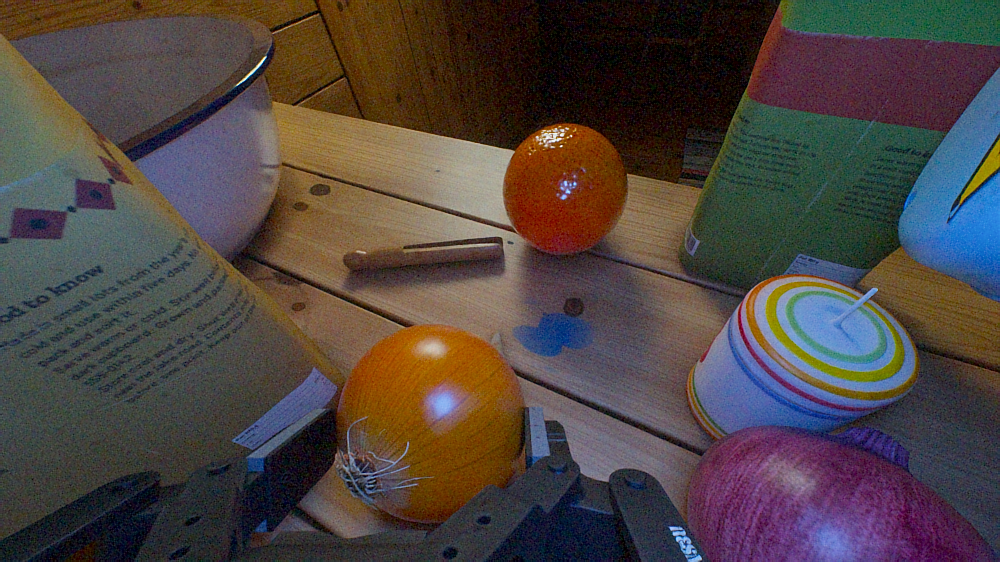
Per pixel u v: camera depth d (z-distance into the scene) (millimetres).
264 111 242
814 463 98
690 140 1592
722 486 108
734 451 114
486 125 1443
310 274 249
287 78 694
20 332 82
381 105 925
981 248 59
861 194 151
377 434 111
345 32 767
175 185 186
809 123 143
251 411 140
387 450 109
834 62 128
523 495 81
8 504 96
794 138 149
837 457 99
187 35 306
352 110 847
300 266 255
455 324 214
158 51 316
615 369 189
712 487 111
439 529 65
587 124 1754
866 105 131
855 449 103
